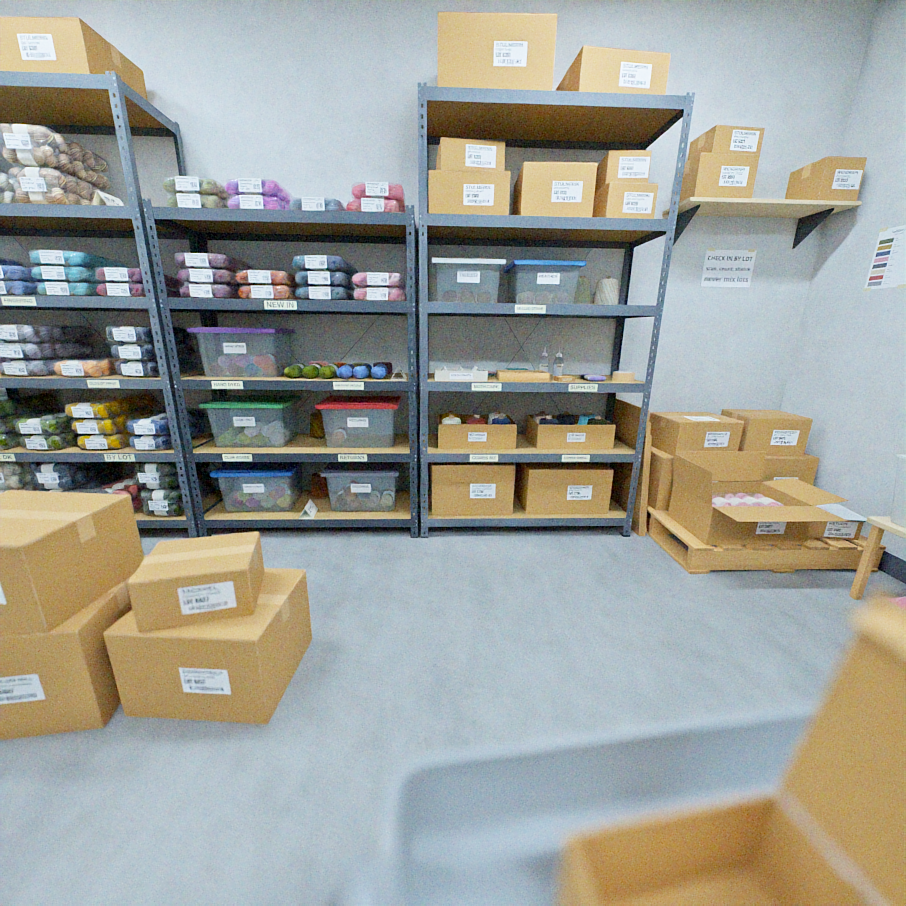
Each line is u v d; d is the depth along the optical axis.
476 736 1.205
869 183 2.157
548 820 0.334
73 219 2.048
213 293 2.029
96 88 1.727
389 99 2.163
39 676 1.139
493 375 2.395
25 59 1.721
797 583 1.974
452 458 2.236
